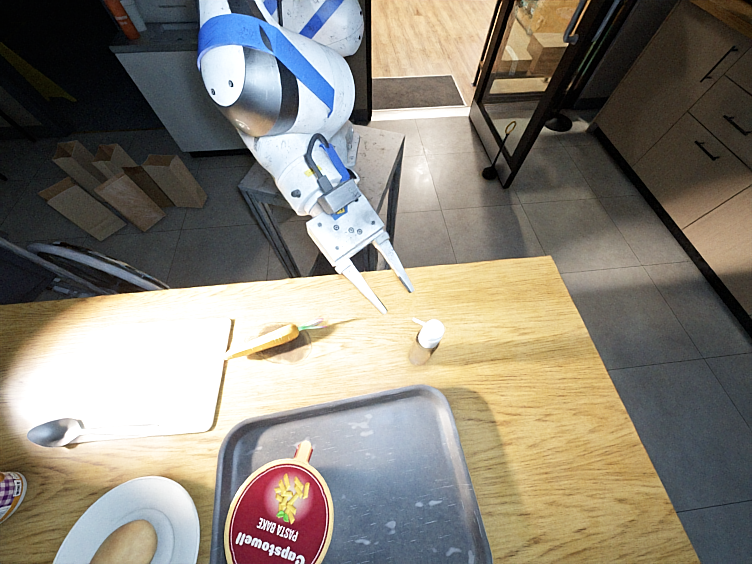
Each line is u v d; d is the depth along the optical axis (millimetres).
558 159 2234
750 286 1479
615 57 2213
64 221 1851
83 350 514
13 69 1934
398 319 553
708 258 1646
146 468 430
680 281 1711
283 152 362
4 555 380
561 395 490
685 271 1746
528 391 493
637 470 439
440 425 461
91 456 436
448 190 2048
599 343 1515
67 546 373
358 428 457
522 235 1860
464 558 384
